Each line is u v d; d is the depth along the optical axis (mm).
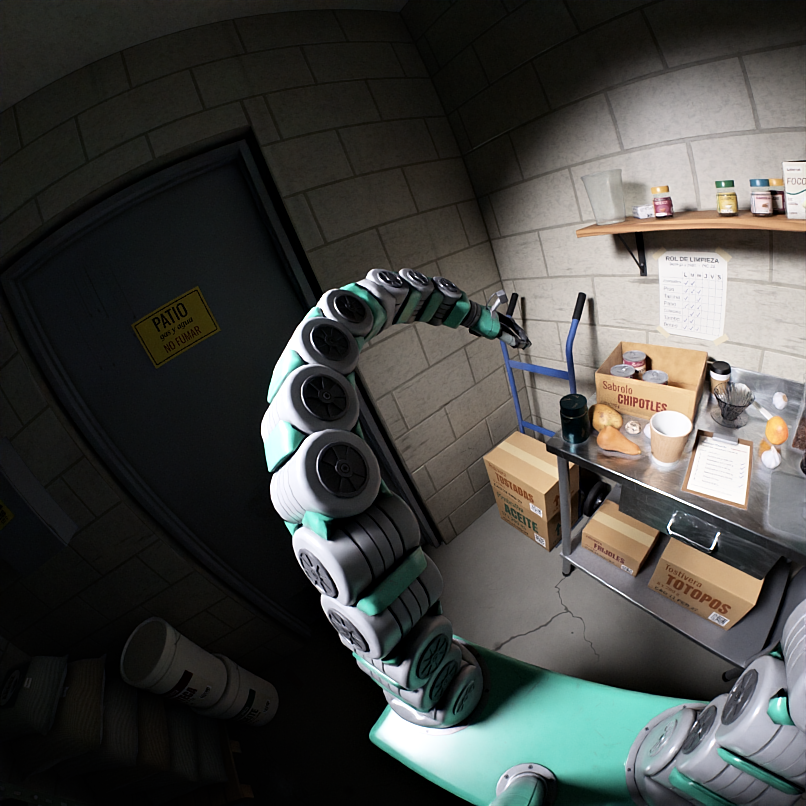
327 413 292
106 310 690
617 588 909
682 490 532
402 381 1220
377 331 461
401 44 802
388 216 1015
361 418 1232
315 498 245
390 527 284
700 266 631
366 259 1020
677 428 603
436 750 309
